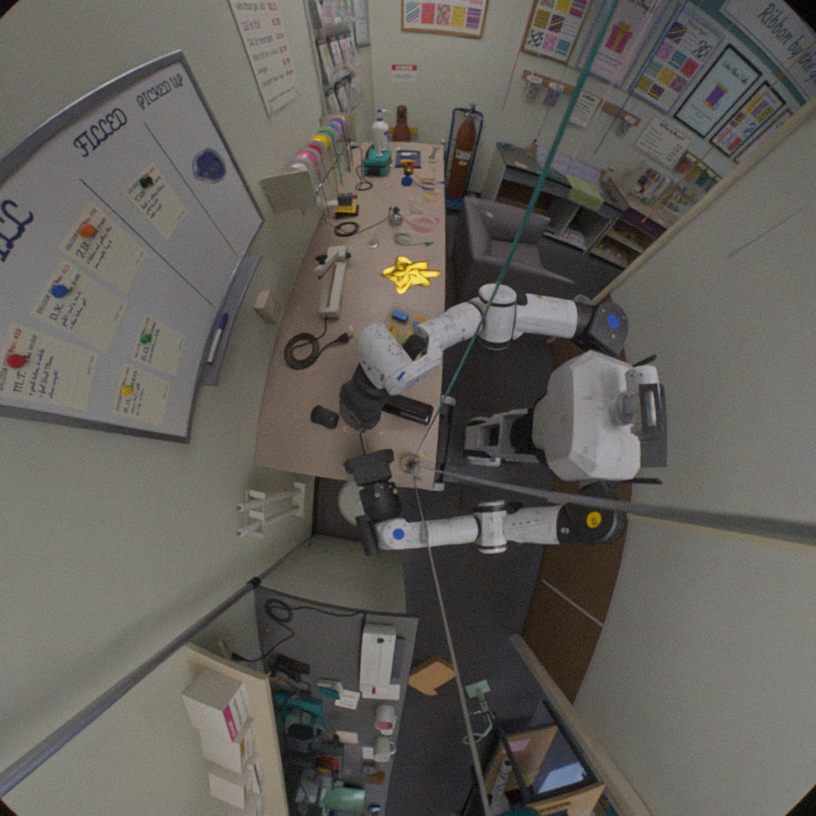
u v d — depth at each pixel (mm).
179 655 296
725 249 352
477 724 1195
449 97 1109
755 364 321
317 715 561
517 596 1524
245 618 633
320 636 703
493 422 933
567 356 1645
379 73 933
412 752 1102
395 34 637
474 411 1623
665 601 489
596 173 1346
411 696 1305
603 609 797
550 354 1894
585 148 1222
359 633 713
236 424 717
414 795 900
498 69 799
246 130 352
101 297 199
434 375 900
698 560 425
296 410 871
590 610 883
